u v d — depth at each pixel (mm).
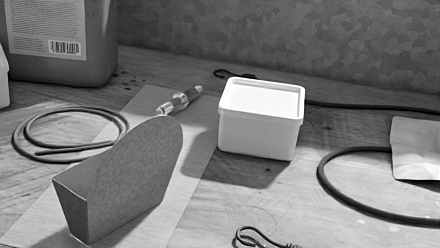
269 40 1054
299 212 661
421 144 839
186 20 1076
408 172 750
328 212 666
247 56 1079
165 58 1082
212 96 938
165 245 587
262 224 634
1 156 719
